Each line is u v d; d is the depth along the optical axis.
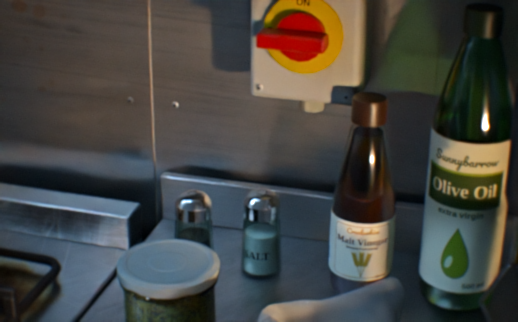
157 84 0.985
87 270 0.958
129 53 0.980
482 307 0.757
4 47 1.018
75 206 1.000
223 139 0.988
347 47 0.837
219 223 0.999
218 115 0.979
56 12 0.985
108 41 0.981
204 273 0.772
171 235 0.983
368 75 0.902
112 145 1.027
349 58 0.840
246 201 0.883
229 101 0.970
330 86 0.855
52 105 1.029
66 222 1.004
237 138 0.983
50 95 1.025
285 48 0.813
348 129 0.946
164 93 0.986
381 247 0.851
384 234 0.848
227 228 0.998
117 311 0.850
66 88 1.016
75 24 0.984
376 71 0.916
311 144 0.963
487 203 0.807
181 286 0.755
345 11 0.825
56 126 1.038
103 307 0.855
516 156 0.653
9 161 1.073
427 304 0.864
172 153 1.011
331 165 0.966
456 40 0.883
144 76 0.985
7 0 0.995
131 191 1.043
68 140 1.040
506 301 0.868
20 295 0.912
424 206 0.936
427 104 0.914
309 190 0.968
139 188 1.039
